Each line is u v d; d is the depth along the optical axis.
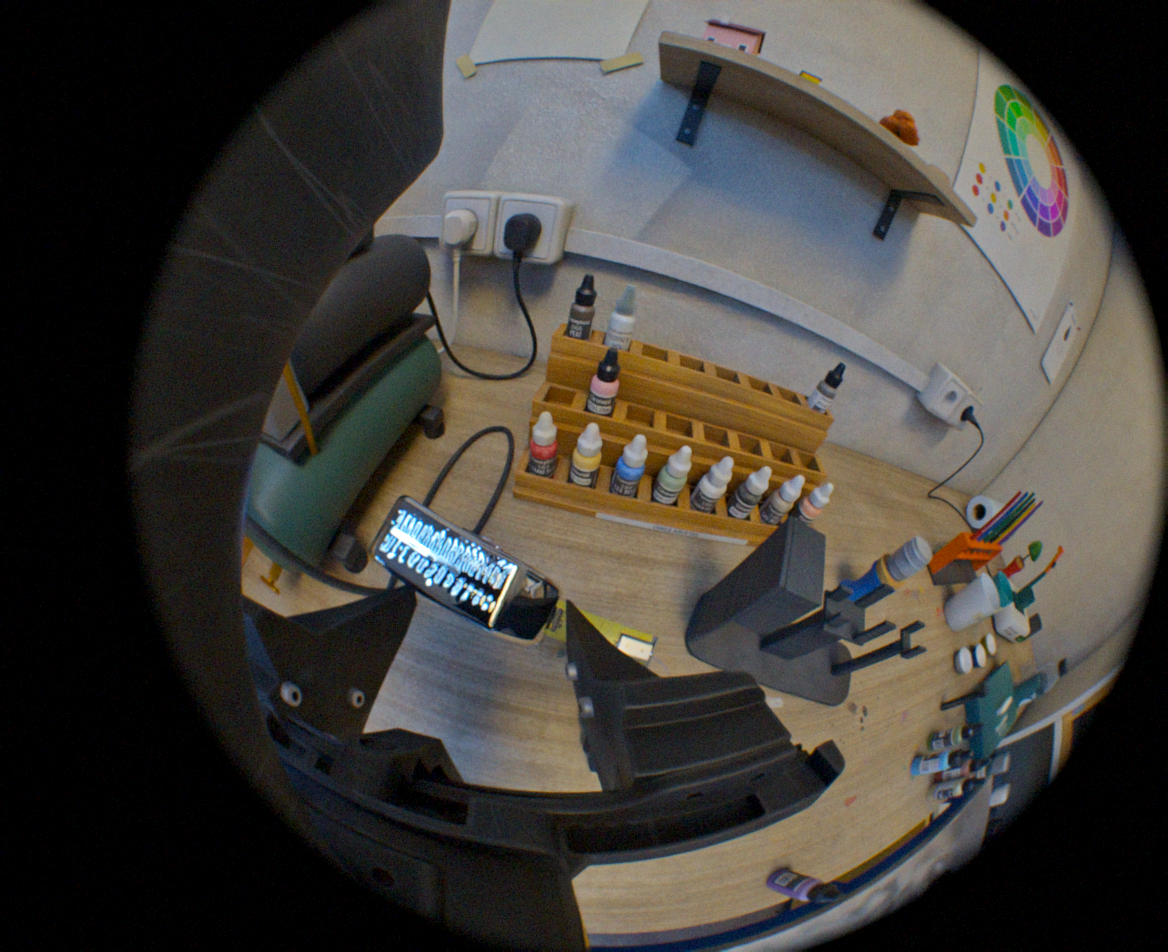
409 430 0.301
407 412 0.245
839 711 0.200
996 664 0.233
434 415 0.290
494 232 0.300
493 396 0.379
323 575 0.103
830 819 0.111
